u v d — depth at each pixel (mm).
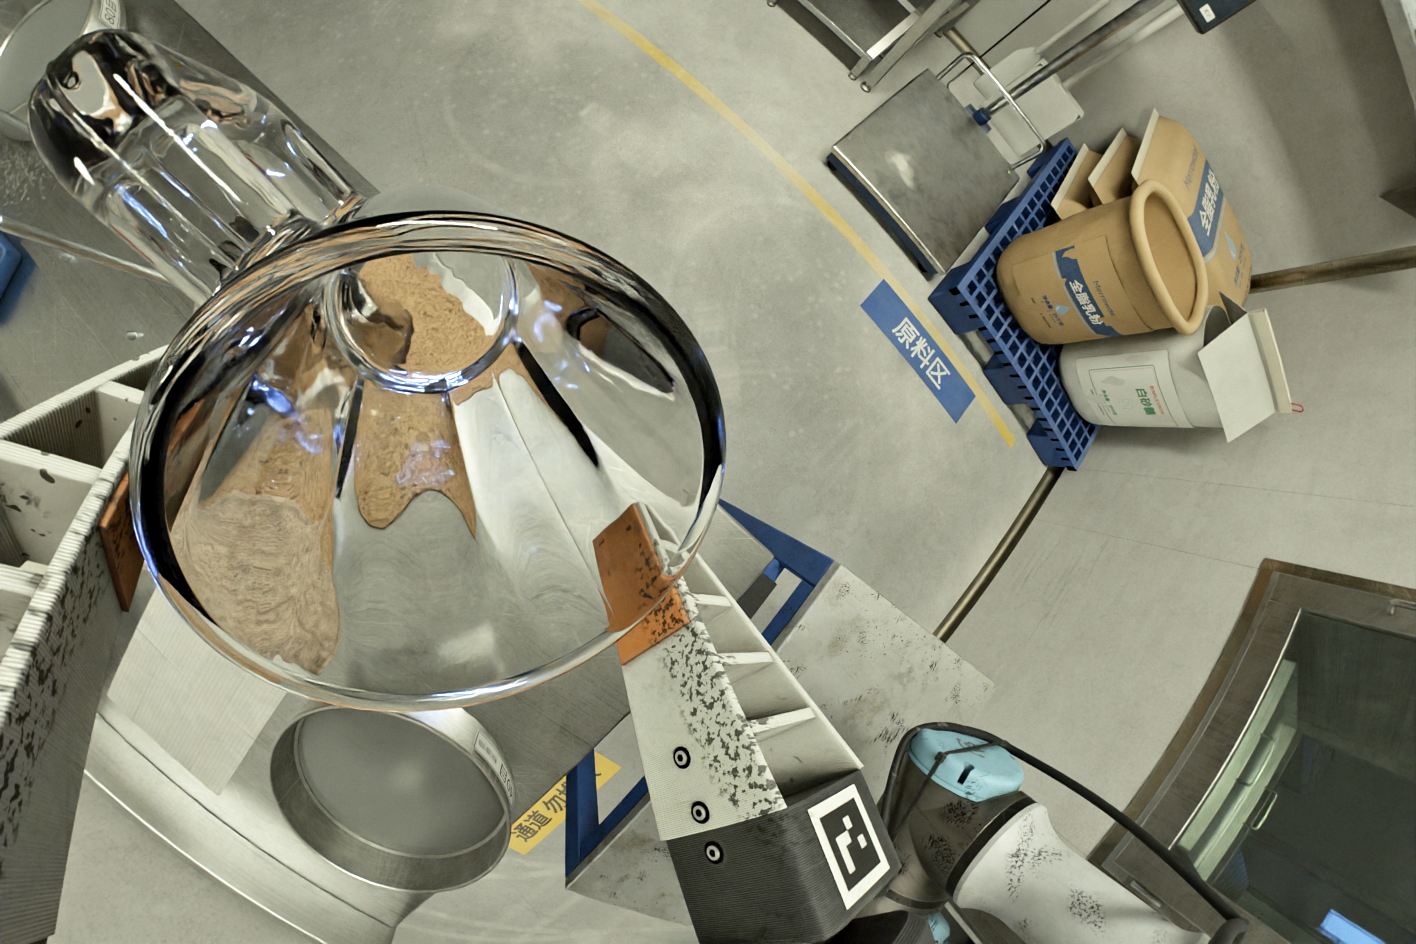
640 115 1132
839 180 1263
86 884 185
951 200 1238
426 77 996
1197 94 840
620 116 1121
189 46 256
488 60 1027
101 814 234
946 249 1244
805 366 1284
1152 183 742
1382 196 582
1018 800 236
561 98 1083
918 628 446
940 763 267
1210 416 887
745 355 1247
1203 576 837
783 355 1269
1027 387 1286
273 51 873
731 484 1268
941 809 254
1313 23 486
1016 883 194
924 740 292
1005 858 207
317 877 351
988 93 1333
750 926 58
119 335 264
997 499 1472
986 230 1388
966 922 727
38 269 242
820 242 1266
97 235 246
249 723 330
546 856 1250
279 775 270
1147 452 1208
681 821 74
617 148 1129
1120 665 898
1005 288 1195
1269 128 736
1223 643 705
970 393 1411
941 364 1378
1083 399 1258
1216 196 903
